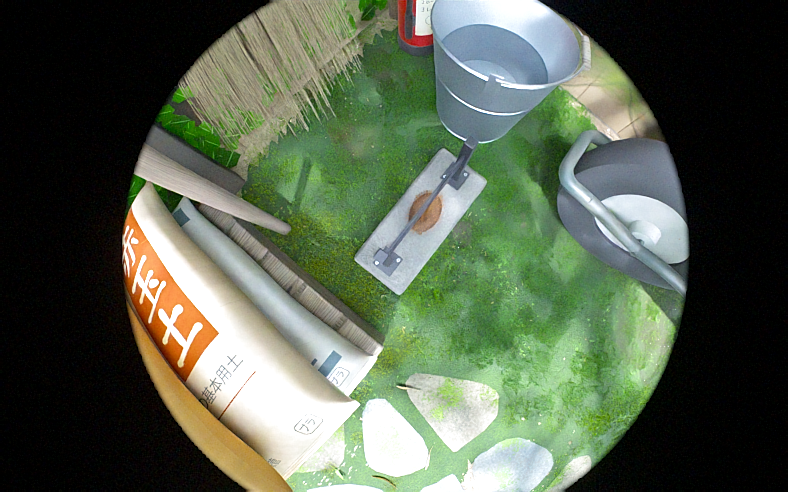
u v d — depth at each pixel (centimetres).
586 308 58.4
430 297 58.4
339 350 40.5
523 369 57.1
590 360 56.7
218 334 29.0
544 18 41.7
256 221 47.9
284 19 27.3
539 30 44.9
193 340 28.4
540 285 58.6
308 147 62.3
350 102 63.5
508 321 58.2
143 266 29.7
